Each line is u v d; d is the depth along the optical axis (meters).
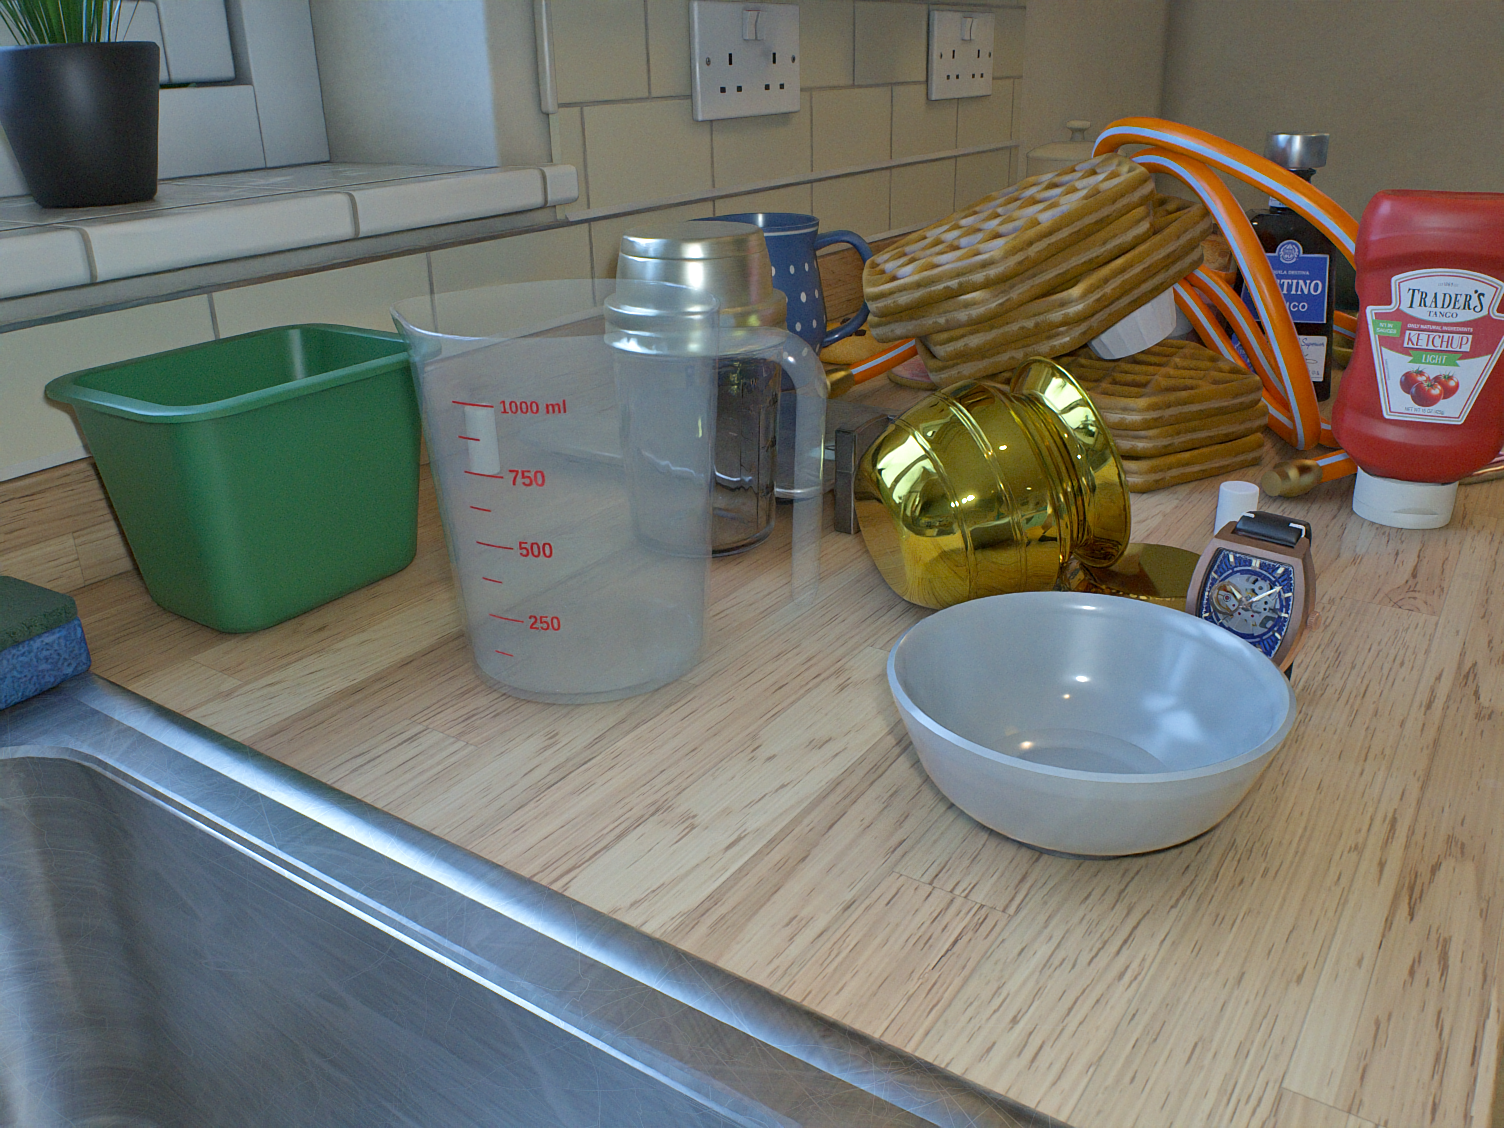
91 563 0.588
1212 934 0.339
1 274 0.508
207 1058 0.446
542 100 0.796
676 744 0.441
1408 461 0.605
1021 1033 0.307
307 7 0.830
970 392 0.505
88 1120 0.490
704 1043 0.303
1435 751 0.423
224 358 0.586
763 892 0.362
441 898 0.359
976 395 0.502
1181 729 0.406
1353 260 0.624
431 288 0.745
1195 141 0.650
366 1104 0.385
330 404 0.525
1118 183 0.645
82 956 0.470
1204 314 0.824
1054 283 0.648
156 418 0.467
